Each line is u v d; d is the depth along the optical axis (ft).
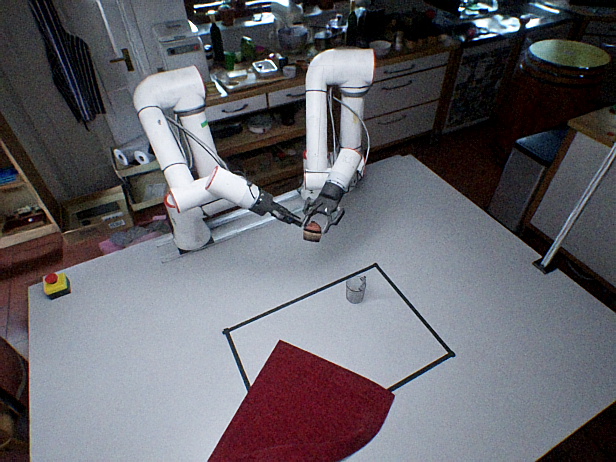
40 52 7.922
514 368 3.957
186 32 7.725
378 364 4.019
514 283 4.715
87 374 4.010
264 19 9.483
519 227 8.804
